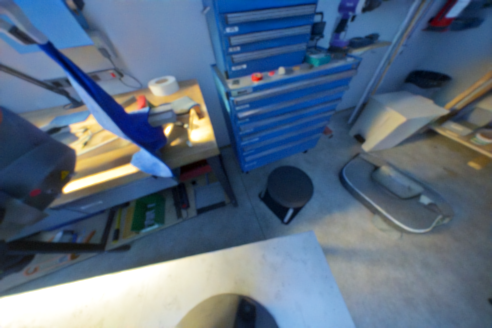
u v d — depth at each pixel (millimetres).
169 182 552
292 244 275
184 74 861
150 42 701
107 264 986
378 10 1003
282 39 637
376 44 1063
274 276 245
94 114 288
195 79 867
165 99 707
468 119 1408
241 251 273
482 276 829
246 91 649
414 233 937
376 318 749
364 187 1131
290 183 887
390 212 995
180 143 474
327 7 870
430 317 740
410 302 779
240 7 505
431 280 831
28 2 446
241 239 1036
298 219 1103
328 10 884
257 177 1385
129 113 341
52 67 646
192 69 857
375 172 1257
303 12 567
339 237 1005
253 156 1066
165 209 1005
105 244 876
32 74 640
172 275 255
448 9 1097
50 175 144
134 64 742
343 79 808
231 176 1412
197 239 1054
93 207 499
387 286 826
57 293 249
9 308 240
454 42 1414
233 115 717
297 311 217
